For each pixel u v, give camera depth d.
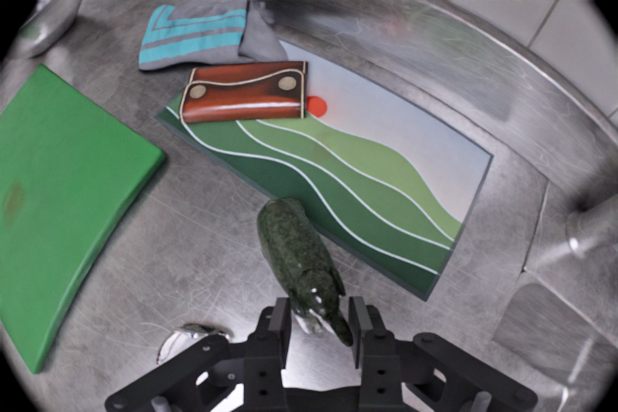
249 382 0.077
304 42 0.306
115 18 0.345
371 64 0.296
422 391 0.099
